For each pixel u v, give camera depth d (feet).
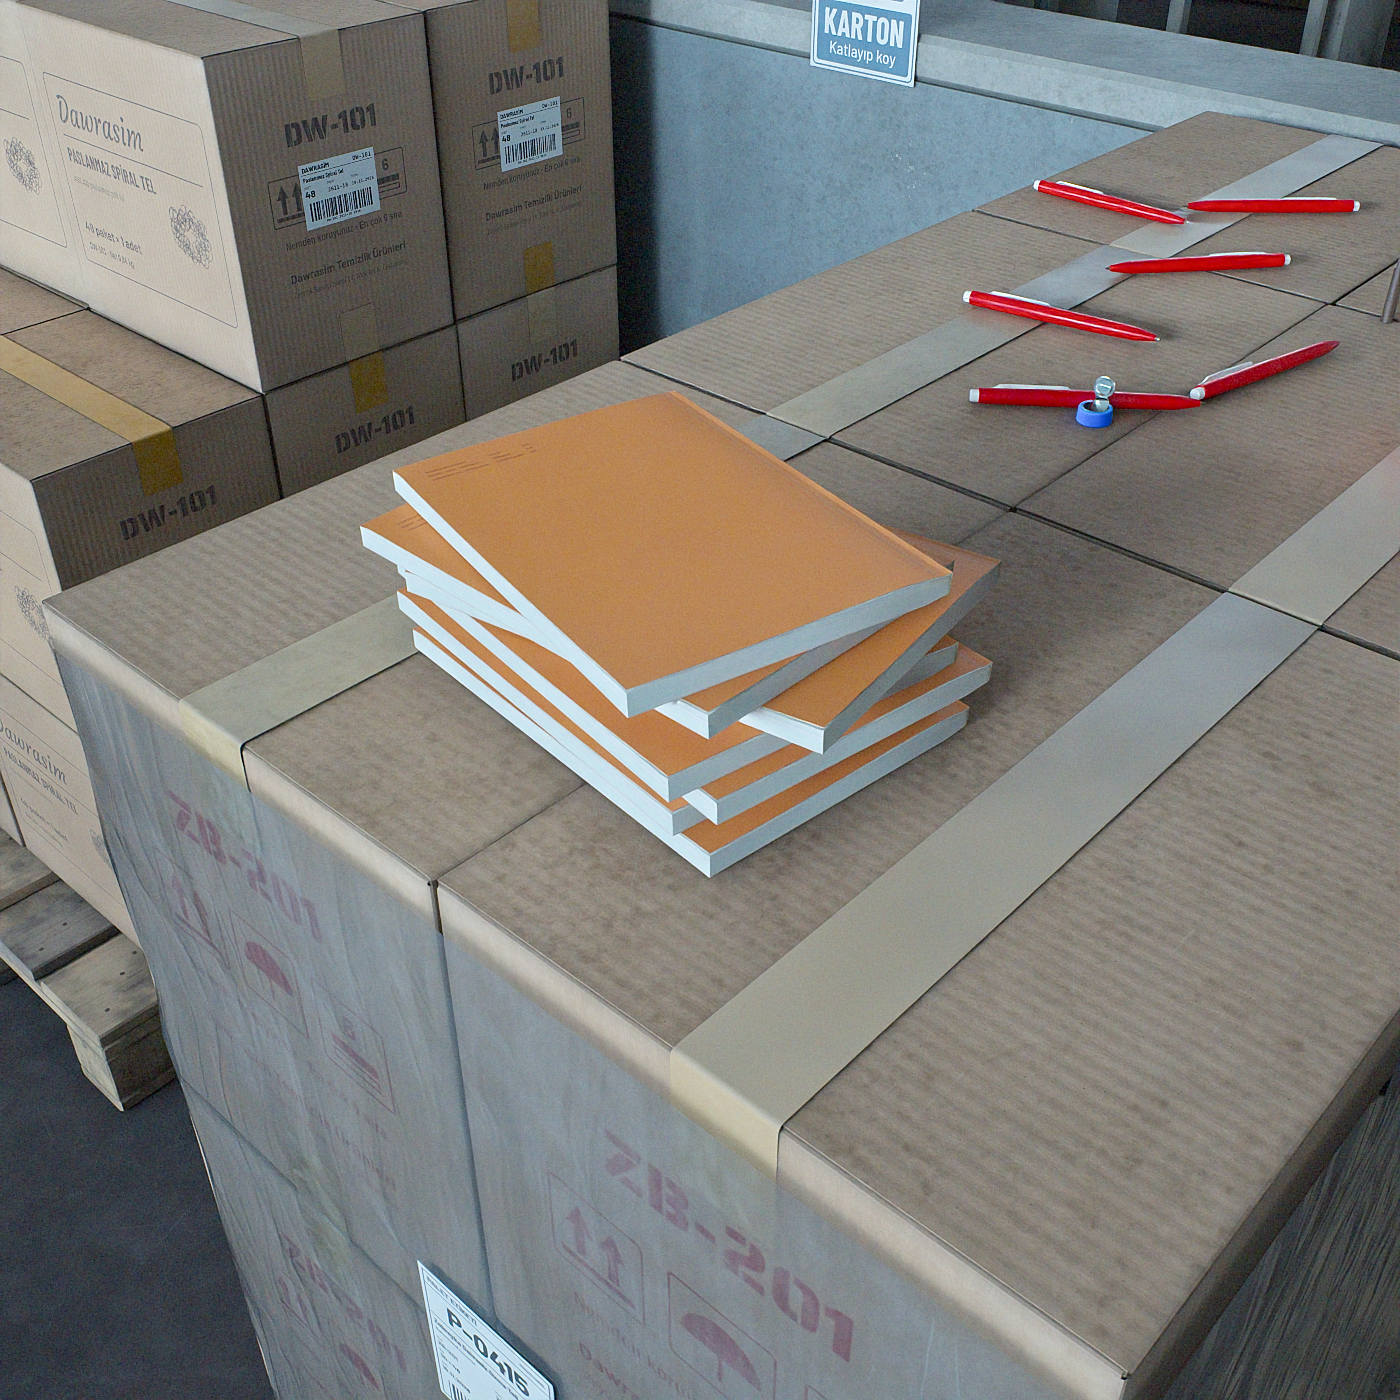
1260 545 2.616
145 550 5.565
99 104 5.560
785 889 1.918
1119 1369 1.405
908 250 3.793
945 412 3.039
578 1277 2.164
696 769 1.859
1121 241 3.838
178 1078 6.671
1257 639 2.372
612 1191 1.963
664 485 2.184
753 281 6.675
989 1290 1.483
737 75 6.244
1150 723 2.195
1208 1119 1.628
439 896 1.938
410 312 6.027
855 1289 1.654
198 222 5.448
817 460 2.871
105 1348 5.642
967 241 3.847
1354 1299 2.817
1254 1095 1.655
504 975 1.907
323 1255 2.968
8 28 5.810
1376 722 2.204
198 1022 2.878
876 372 3.187
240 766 2.180
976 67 5.497
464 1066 2.120
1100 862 1.960
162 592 2.487
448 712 2.221
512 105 6.008
